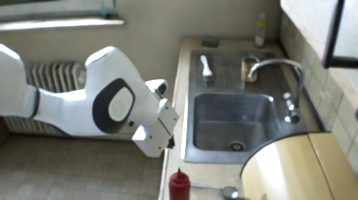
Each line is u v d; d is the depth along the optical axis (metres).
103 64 0.567
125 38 1.851
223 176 0.922
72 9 1.838
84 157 2.179
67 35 1.862
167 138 0.723
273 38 1.775
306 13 0.454
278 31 1.746
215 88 1.340
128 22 1.788
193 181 0.908
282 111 1.189
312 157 0.731
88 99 0.542
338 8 0.257
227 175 0.924
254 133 1.311
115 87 0.558
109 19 1.800
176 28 1.790
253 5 1.669
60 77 1.875
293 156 0.751
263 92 1.307
